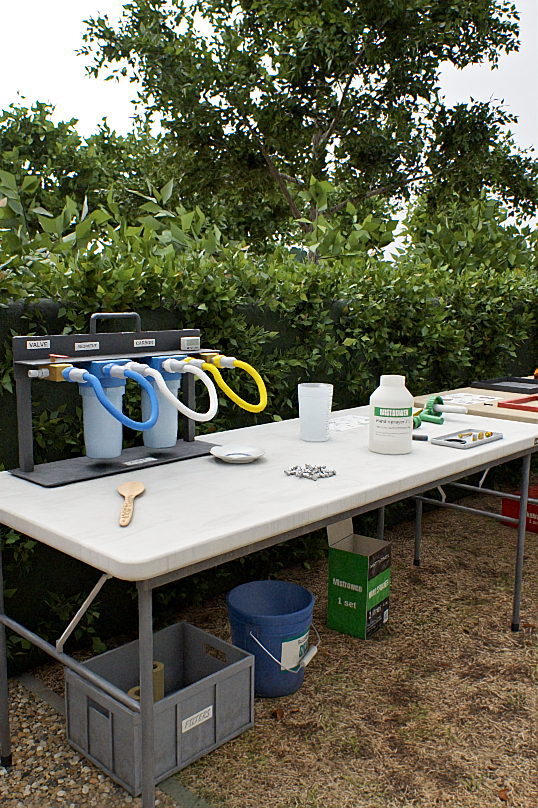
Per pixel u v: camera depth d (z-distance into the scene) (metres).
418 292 3.466
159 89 18.812
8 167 46.695
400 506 3.691
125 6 19.377
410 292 3.483
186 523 1.443
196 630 2.124
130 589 2.437
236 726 1.965
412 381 3.634
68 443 2.249
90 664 1.940
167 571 1.288
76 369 1.639
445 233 13.839
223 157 18.903
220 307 2.456
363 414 2.725
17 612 2.191
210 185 22.886
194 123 16.623
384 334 3.325
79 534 1.371
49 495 1.624
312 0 15.362
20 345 1.723
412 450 2.124
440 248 13.532
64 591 2.302
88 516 1.479
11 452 2.115
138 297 2.461
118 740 1.758
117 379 1.789
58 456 2.229
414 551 3.219
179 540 1.345
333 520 1.682
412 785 1.800
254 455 1.989
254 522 1.454
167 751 1.790
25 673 2.290
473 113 19.132
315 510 1.573
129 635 2.556
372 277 3.212
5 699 1.817
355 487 1.720
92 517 1.473
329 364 3.138
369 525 3.398
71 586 2.319
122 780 1.760
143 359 1.910
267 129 17.175
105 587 2.416
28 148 49.207
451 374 3.793
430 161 19.128
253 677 1.983
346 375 3.220
